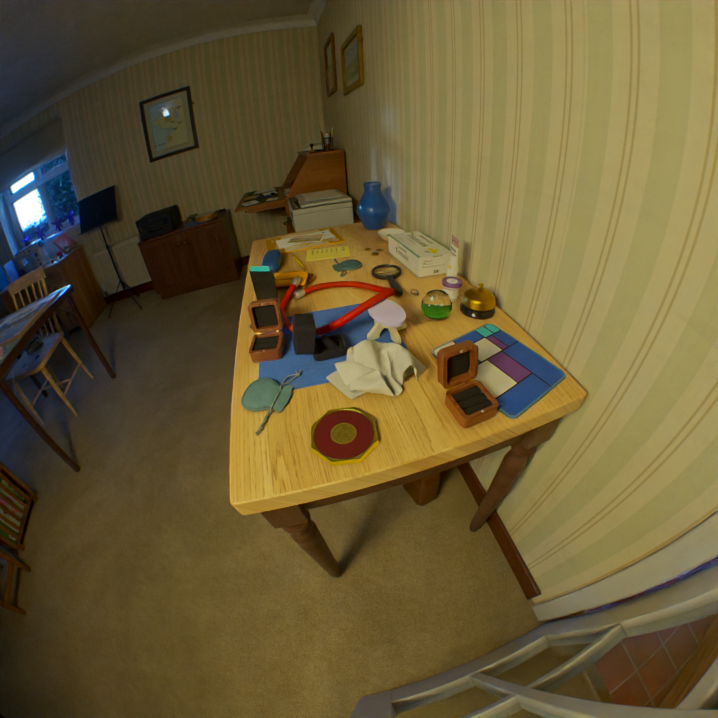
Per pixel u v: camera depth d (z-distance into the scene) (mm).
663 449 342
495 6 348
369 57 1015
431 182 897
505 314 683
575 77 306
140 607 685
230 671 579
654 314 337
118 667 469
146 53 1348
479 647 653
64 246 1970
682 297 284
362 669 625
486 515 846
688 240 252
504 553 883
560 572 612
